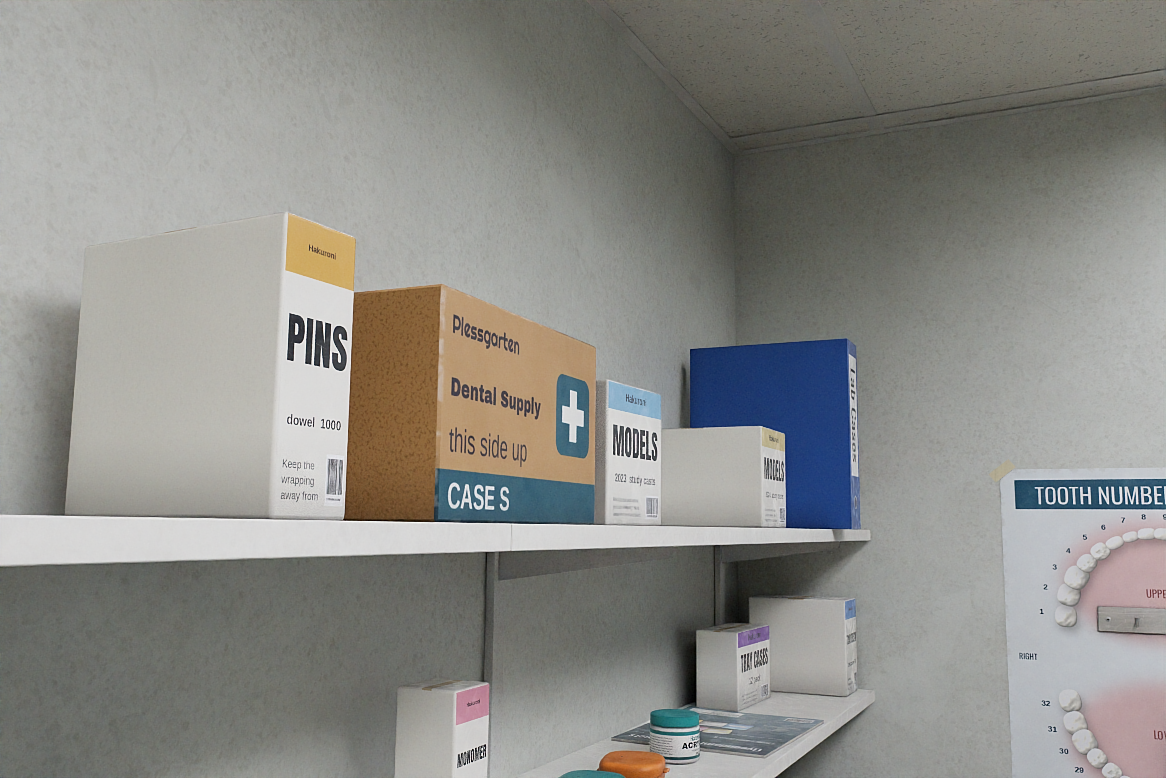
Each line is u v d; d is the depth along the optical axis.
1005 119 1.866
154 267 0.621
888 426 1.888
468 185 1.167
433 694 0.887
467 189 1.165
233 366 0.580
